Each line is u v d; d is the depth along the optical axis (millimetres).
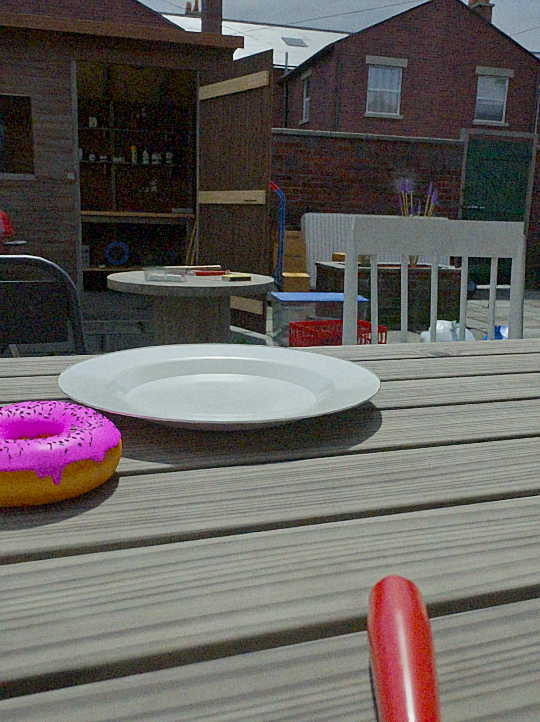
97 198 7280
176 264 7256
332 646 248
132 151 7120
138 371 602
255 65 4518
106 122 7138
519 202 8788
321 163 7945
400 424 519
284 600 277
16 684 227
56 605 269
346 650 246
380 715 200
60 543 319
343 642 251
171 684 226
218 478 403
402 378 673
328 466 427
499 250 1425
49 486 347
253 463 438
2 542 318
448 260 8331
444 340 3931
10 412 406
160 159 7198
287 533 336
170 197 7474
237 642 253
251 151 4658
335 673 234
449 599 283
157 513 353
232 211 4927
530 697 225
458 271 5660
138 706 215
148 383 598
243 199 4763
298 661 240
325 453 455
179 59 5066
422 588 289
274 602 276
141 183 7363
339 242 7954
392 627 226
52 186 5030
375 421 525
